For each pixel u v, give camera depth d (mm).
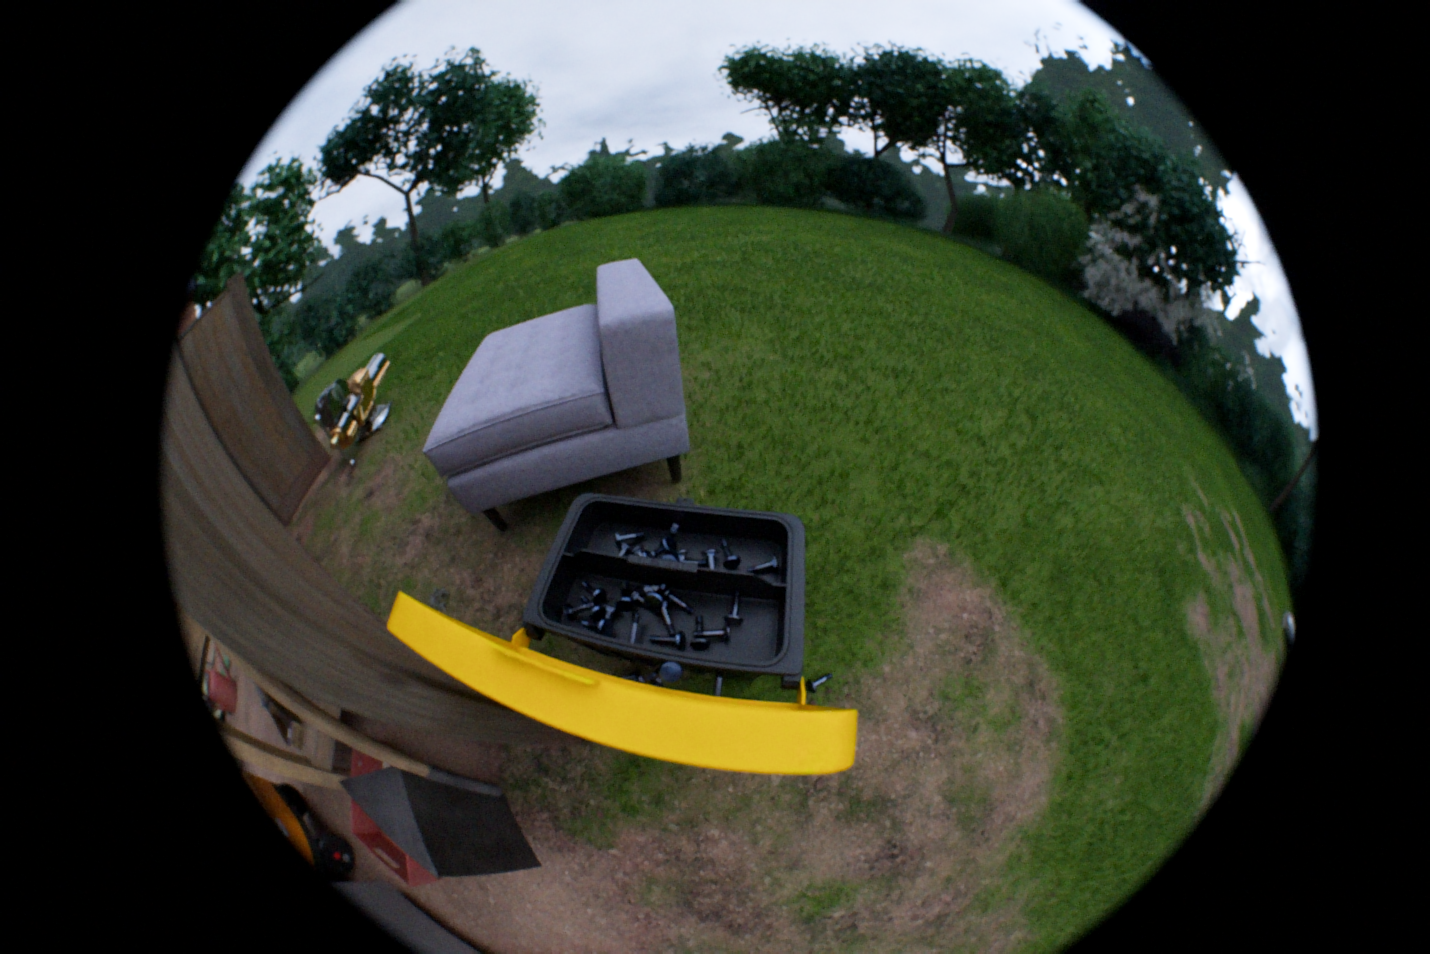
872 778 532
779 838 441
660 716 208
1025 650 697
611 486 1173
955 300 3332
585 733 193
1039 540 955
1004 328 2795
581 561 649
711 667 497
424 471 1217
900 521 1068
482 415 720
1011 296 4362
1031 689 603
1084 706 494
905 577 923
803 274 3263
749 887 340
